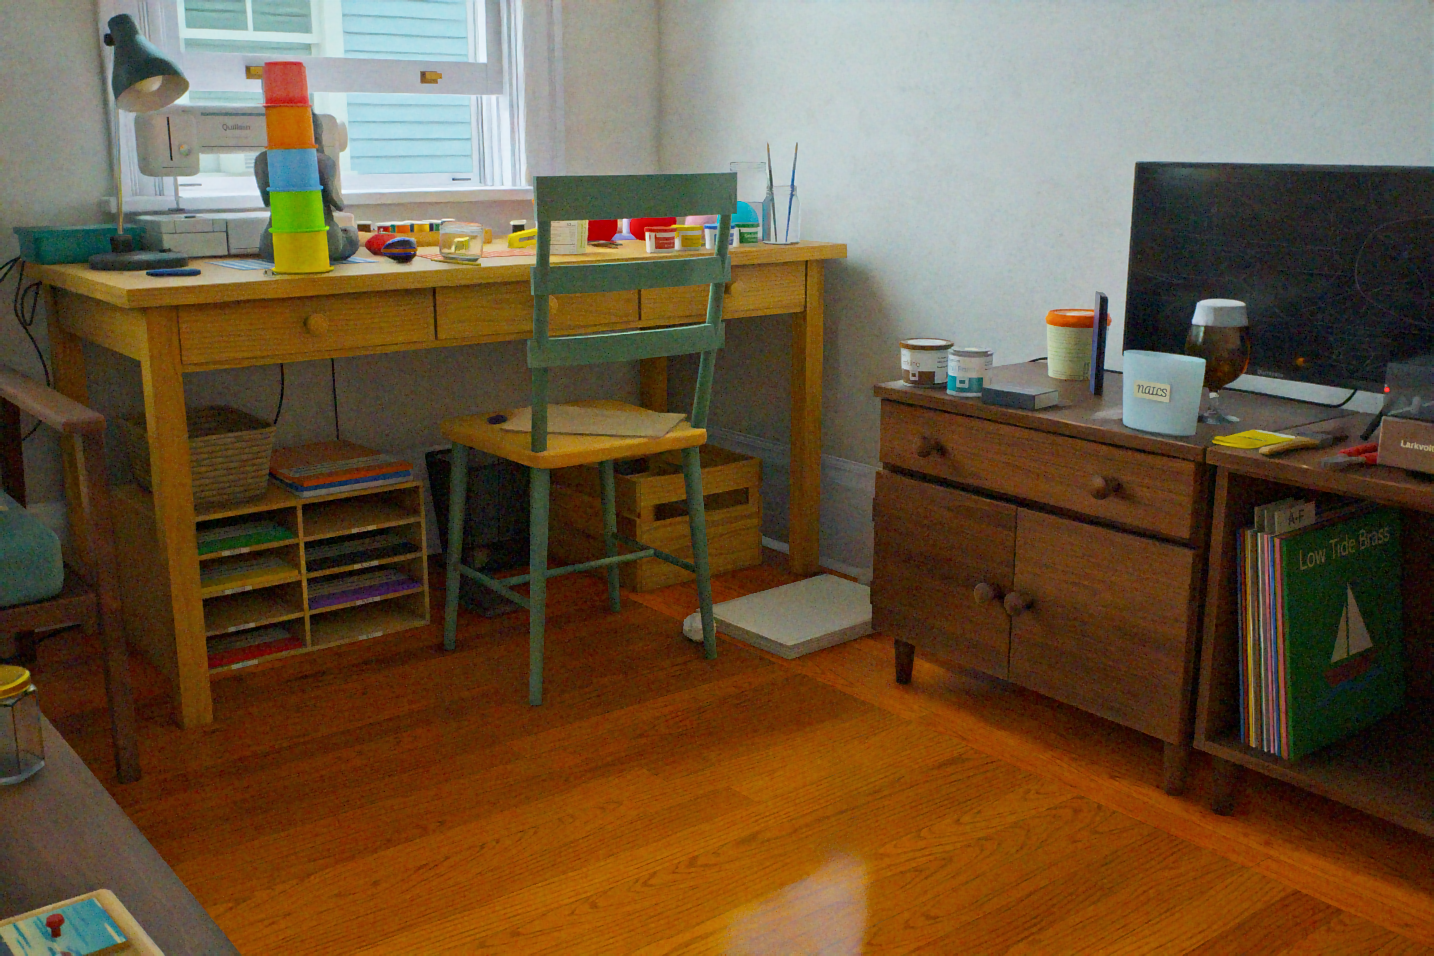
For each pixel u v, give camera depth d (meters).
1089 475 2.121
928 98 2.856
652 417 2.653
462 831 2.028
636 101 3.519
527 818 2.067
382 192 3.080
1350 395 2.193
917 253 2.941
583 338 2.342
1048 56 2.612
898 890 1.871
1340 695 2.047
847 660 2.689
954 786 2.169
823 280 3.081
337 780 2.188
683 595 3.068
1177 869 1.924
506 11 3.274
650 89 3.538
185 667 2.359
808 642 2.716
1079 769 2.227
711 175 2.393
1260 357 2.182
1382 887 1.879
